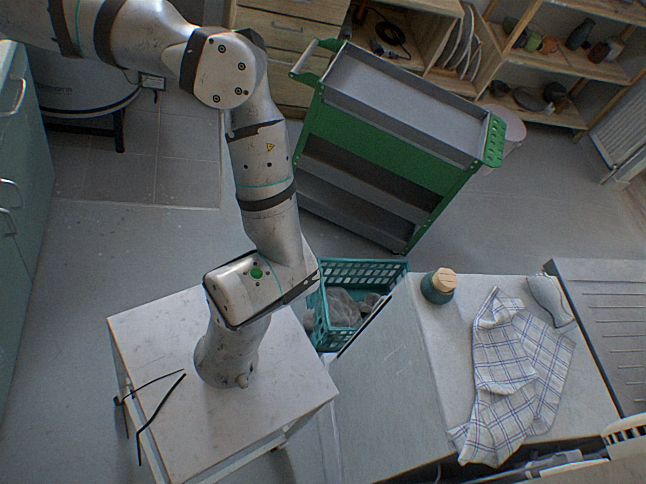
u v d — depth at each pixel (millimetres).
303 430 1823
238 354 1003
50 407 1616
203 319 1215
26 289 1610
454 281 1173
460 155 1829
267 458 1730
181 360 1142
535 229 2896
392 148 1906
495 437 1045
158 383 1097
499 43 2885
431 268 2473
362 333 1504
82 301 1846
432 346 1140
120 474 1569
